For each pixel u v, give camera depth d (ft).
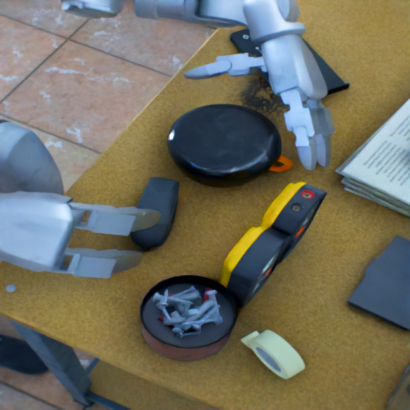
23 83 6.487
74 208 2.228
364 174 2.695
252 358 2.432
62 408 5.055
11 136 3.505
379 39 3.190
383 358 2.453
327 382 2.402
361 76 3.078
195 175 2.616
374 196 2.740
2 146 3.480
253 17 2.605
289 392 2.380
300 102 2.550
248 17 2.618
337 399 2.375
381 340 2.485
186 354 2.323
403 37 3.202
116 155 2.819
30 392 5.101
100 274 2.355
